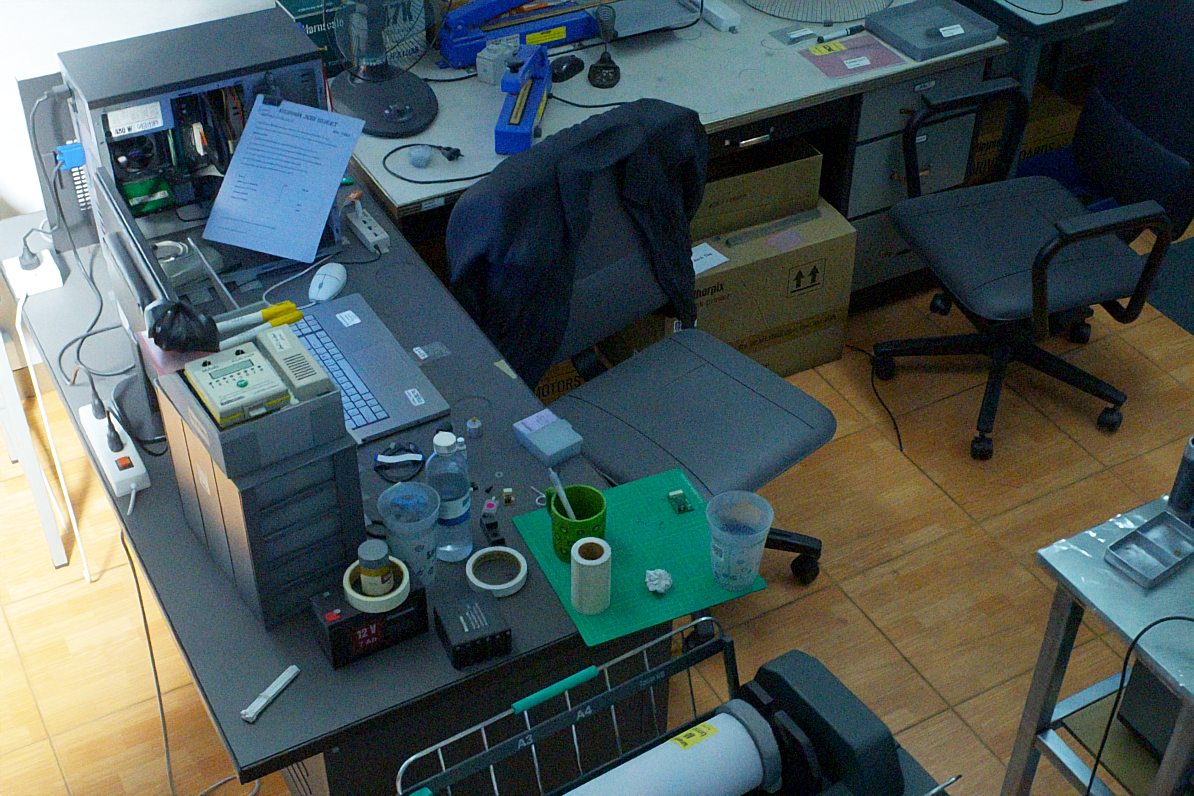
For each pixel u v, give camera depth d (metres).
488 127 3.463
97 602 3.355
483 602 2.290
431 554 2.322
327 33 3.243
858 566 3.497
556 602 2.362
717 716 2.005
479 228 2.972
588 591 2.308
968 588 3.453
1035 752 2.791
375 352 2.797
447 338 2.864
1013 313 3.535
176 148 2.949
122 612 3.334
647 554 2.442
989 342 3.942
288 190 2.915
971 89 3.812
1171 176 3.564
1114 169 3.723
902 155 3.927
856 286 4.127
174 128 2.918
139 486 2.524
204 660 2.257
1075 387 3.886
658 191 3.202
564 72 3.624
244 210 2.894
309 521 2.236
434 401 2.696
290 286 2.977
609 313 3.242
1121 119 3.696
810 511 3.631
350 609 2.213
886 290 4.201
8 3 3.315
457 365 2.803
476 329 2.887
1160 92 3.567
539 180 2.970
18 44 3.374
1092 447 3.834
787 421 3.184
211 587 2.368
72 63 2.726
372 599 2.196
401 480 2.556
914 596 3.430
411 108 3.436
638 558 2.435
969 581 3.469
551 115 3.512
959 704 3.198
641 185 3.155
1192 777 2.584
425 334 2.871
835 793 1.969
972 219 3.778
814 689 2.002
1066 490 3.710
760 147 4.005
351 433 2.241
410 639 2.298
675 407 3.194
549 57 3.728
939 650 3.310
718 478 3.050
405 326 2.889
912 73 3.745
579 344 3.225
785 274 3.791
